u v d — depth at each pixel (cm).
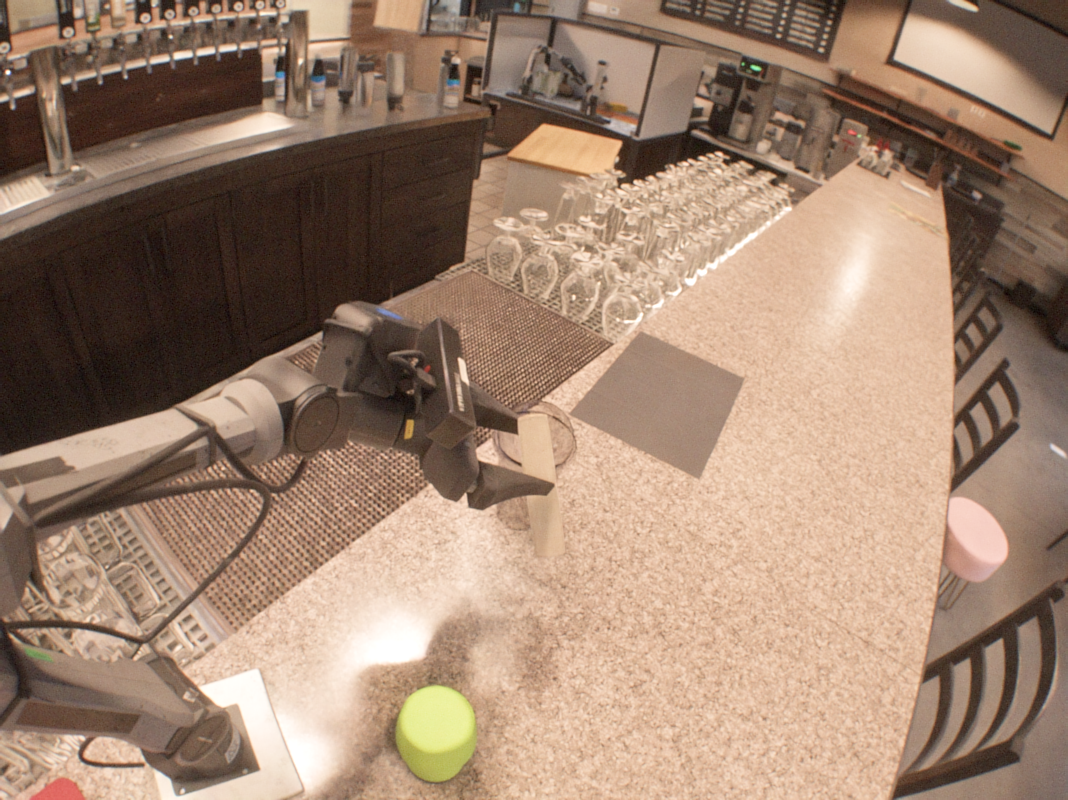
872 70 546.3
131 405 196.4
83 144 182.9
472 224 402.4
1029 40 406.3
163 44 158.1
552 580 70.5
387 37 675.7
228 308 216.5
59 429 171.7
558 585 70.1
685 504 83.6
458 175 289.3
